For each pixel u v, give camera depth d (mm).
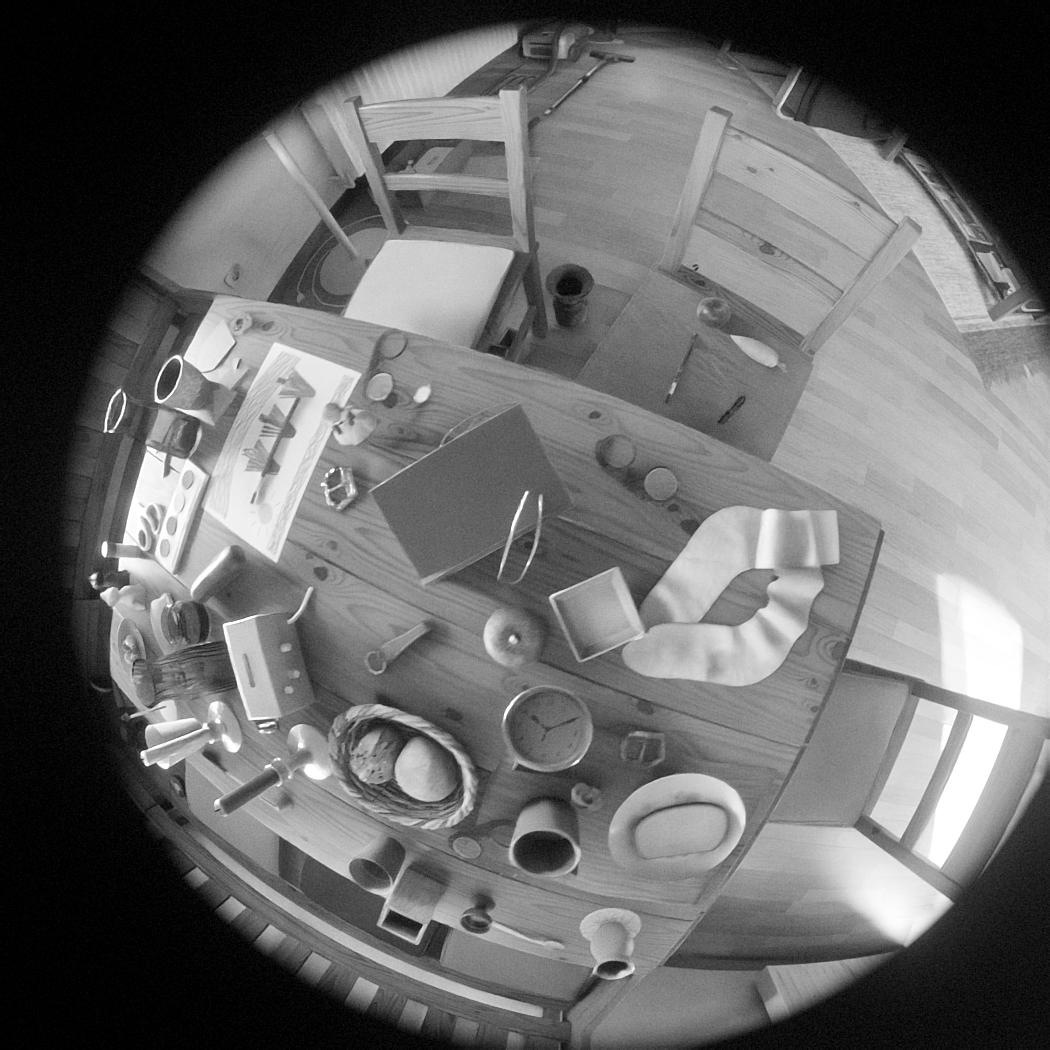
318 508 590
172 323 881
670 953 566
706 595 576
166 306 799
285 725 569
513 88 472
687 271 912
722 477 588
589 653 560
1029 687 1268
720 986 1045
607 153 1426
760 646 567
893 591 1308
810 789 810
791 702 568
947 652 1290
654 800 552
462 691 573
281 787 562
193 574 585
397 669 575
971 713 637
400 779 509
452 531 530
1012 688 1271
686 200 690
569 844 521
